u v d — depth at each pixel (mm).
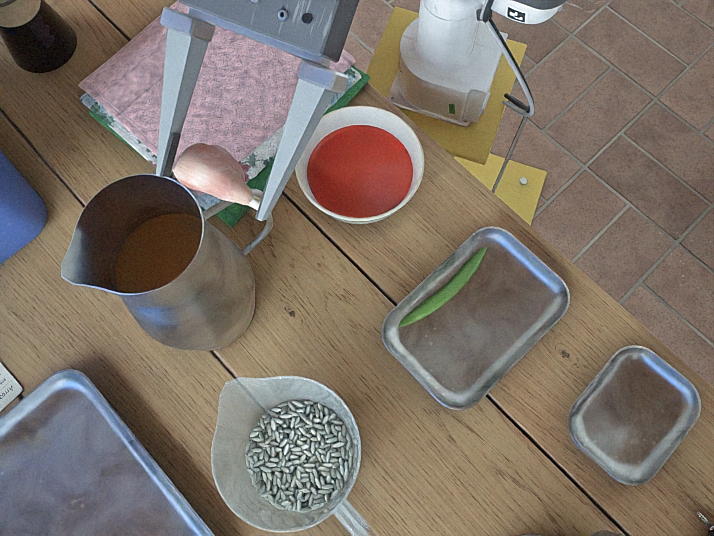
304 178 665
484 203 708
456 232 697
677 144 1566
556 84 1630
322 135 688
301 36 370
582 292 672
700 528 595
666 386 633
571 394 638
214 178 415
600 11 1704
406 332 657
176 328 539
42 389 632
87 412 636
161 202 522
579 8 1706
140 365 655
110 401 644
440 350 650
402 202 640
